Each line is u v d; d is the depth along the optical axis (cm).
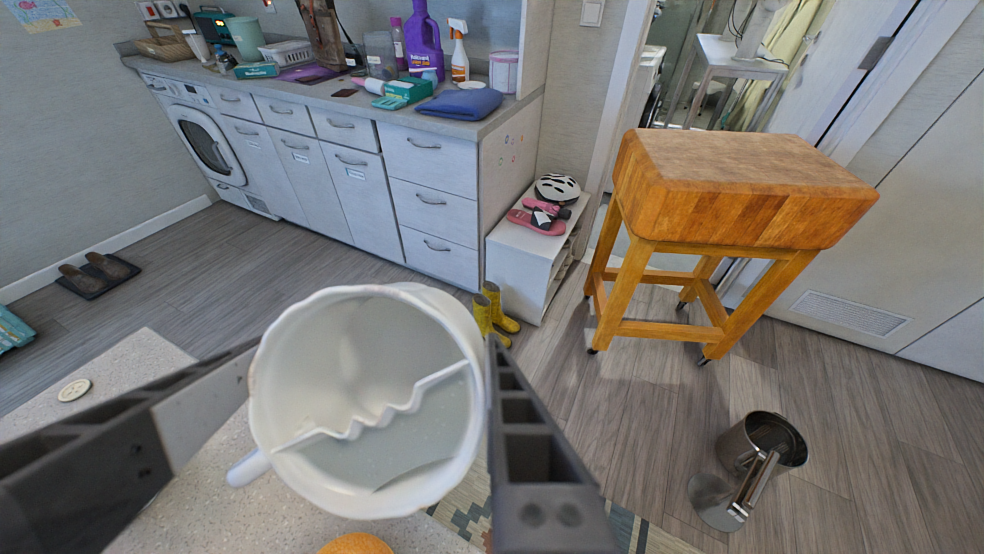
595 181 167.0
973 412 136.7
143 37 189.7
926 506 113.6
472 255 153.4
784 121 161.2
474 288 168.6
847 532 108.5
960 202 113.5
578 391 143.0
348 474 13.3
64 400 43.8
